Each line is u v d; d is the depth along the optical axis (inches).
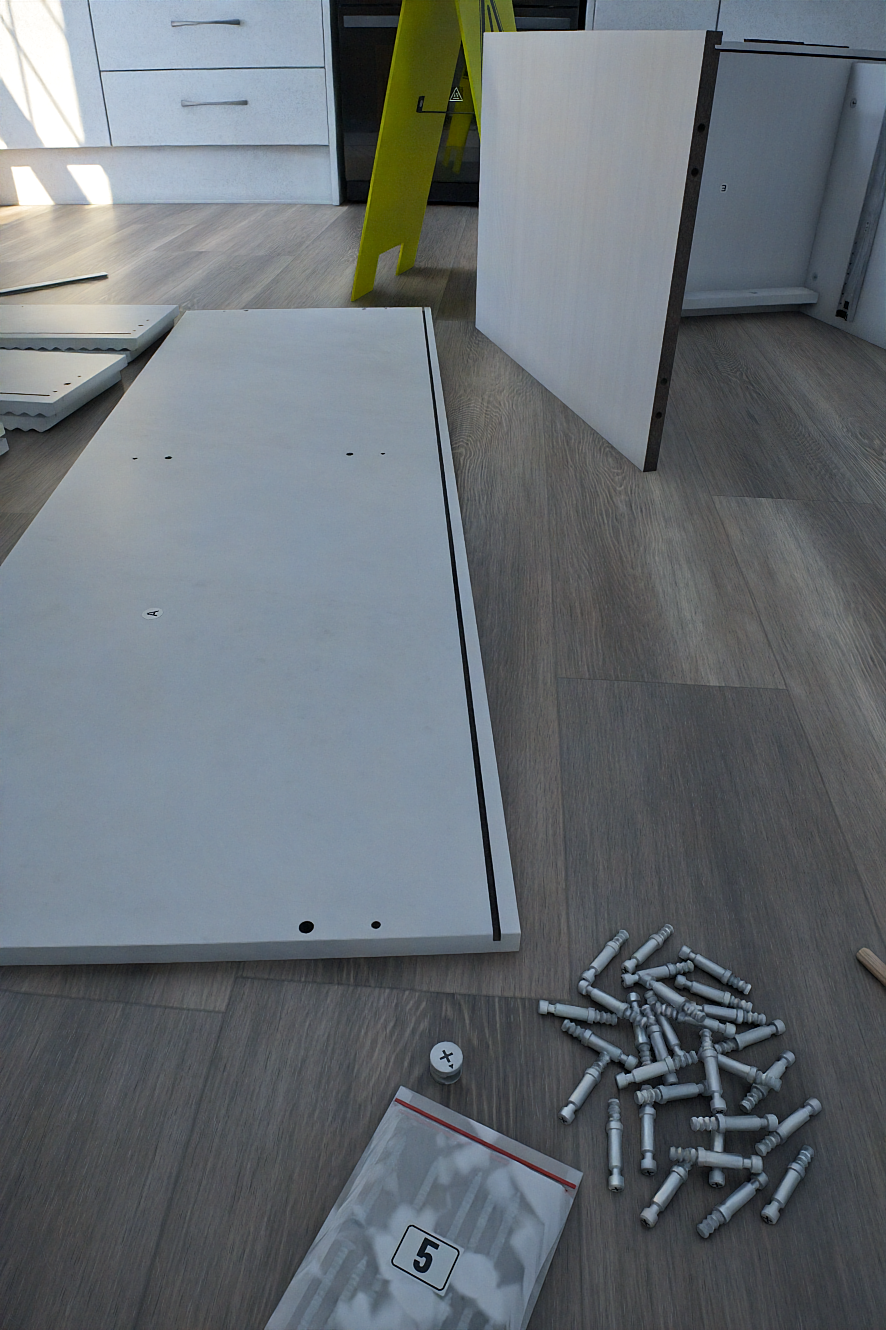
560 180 38.40
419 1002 16.29
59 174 92.11
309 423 38.19
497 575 28.97
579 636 26.14
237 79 83.99
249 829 18.94
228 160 90.33
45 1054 15.28
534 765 21.58
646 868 18.96
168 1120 14.39
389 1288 11.97
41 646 24.41
